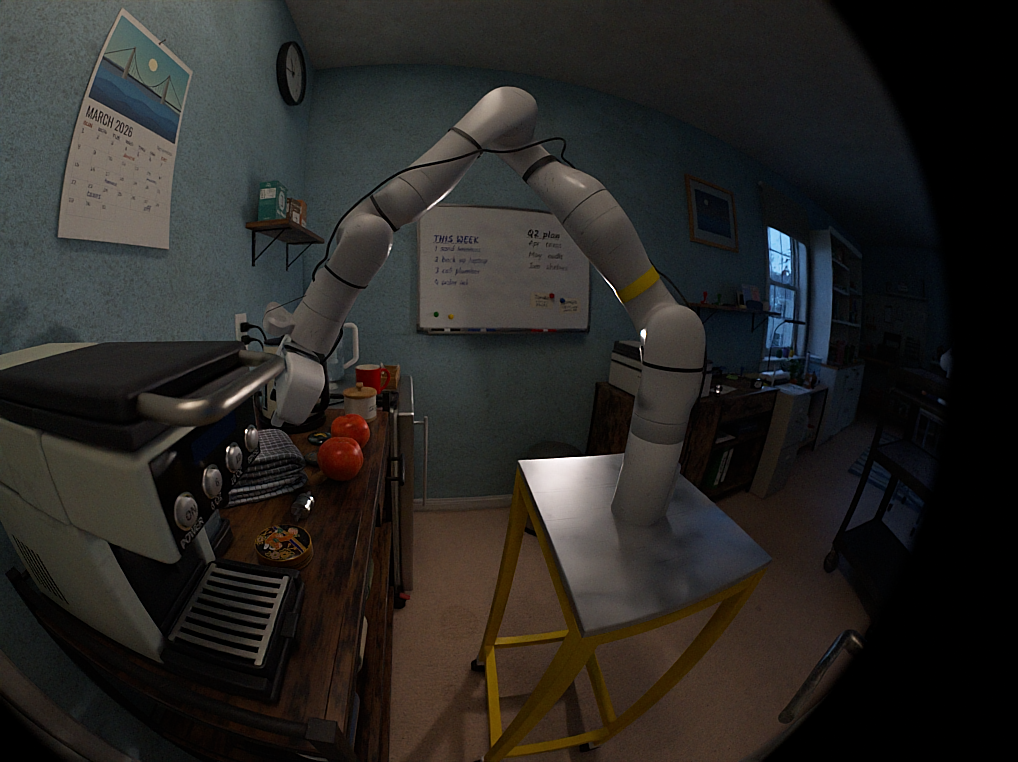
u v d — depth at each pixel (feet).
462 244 5.031
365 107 4.690
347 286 1.466
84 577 0.426
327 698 0.581
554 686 0.847
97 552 0.441
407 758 1.402
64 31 0.432
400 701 2.115
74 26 0.471
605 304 5.235
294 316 1.517
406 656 2.739
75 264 1.070
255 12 2.152
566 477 1.848
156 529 0.406
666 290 1.333
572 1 2.505
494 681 1.912
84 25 0.529
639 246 1.307
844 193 3.055
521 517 2.083
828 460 3.809
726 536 0.978
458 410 5.481
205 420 0.444
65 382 0.375
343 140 4.783
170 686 0.388
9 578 0.342
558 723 1.591
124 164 1.274
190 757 0.675
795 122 2.433
